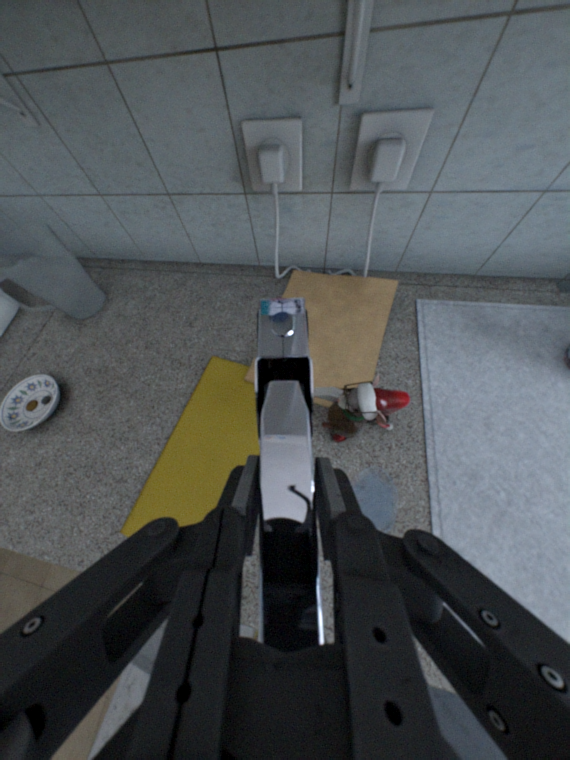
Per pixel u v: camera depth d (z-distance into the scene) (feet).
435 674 0.861
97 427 1.403
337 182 1.209
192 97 1.022
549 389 1.200
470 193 1.149
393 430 1.213
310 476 0.301
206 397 1.390
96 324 1.734
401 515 1.065
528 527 0.994
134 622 0.211
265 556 0.273
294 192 1.288
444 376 1.289
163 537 0.224
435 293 1.516
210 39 0.872
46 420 1.460
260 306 0.411
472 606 0.168
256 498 0.322
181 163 1.261
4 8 0.895
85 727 3.001
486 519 1.020
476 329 1.378
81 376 1.563
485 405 1.206
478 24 0.749
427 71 0.848
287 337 0.389
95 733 2.970
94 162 1.336
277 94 0.967
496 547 0.979
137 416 1.403
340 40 0.823
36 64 1.017
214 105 1.032
